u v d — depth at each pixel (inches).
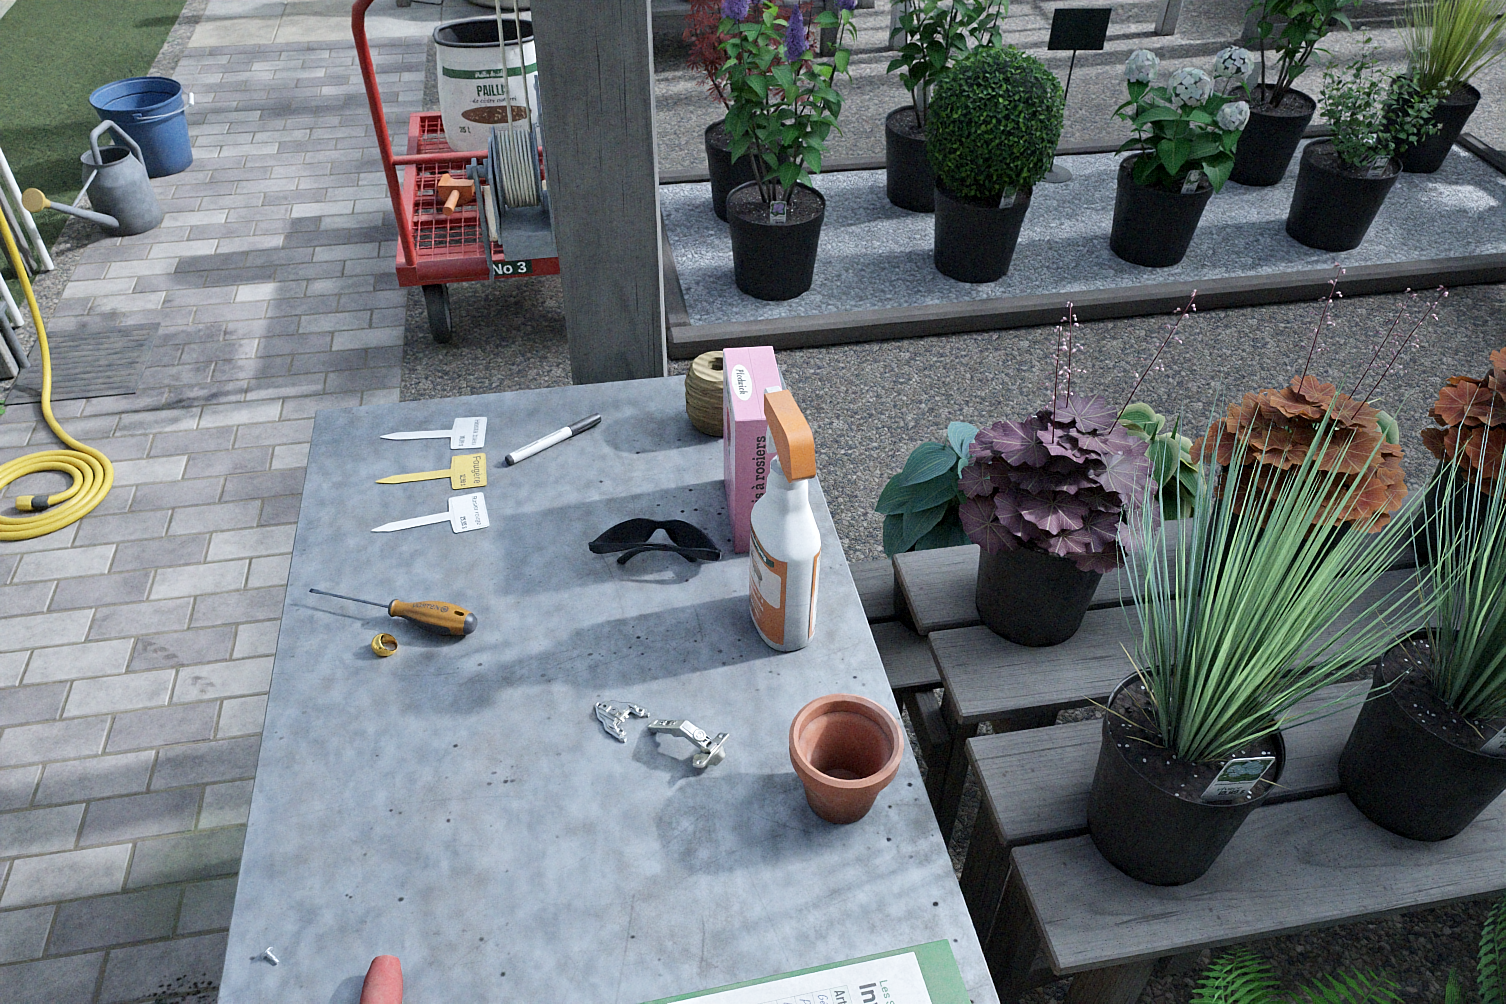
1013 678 52.67
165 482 106.65
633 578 48.95
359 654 45.60
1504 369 54.29
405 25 196.52
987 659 53.51
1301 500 38.60
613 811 40.35
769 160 118.92
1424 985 72.10
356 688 44.32
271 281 133.44
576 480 53.72
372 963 35.24
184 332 125.22
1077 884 44.92
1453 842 46.53
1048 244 138.30
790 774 41.60
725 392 49.17
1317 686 35.88
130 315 127.61
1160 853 43.18
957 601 56.28
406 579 48.75
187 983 71.12
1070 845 46.21
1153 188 129.40
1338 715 51.30
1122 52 191.41
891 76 182.42
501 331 126.35
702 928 37.12
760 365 48.01
